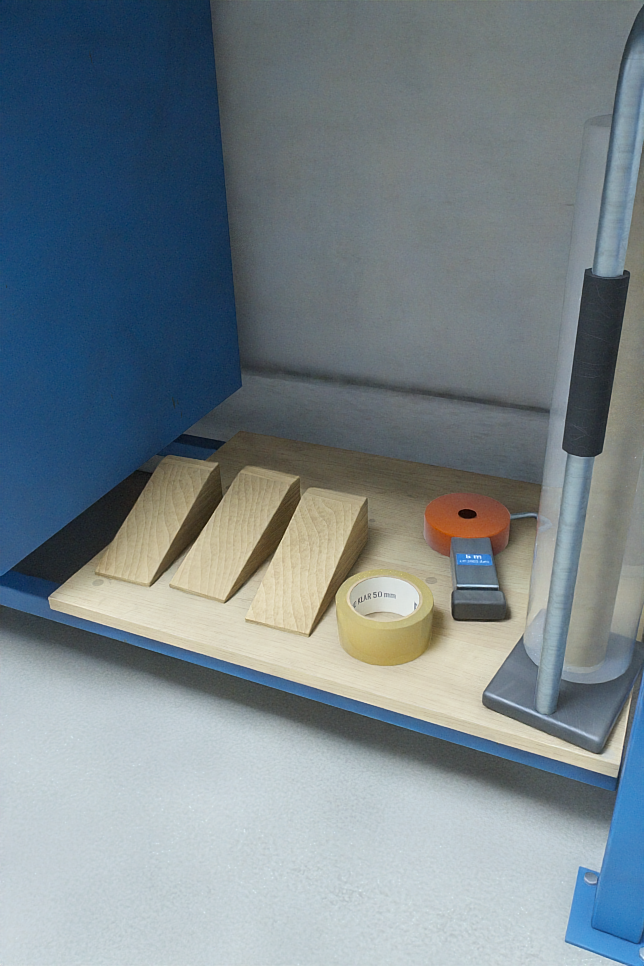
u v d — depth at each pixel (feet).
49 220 2.947
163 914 2.734
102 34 3.023
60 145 2.931
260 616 3.104
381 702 2.789
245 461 4.213
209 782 3.191
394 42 3.504
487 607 3.032
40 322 2.998
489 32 3.340
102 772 3.249
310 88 3.739
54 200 2.952
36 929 2.702
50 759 3.313
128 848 2.952
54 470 3.213
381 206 3.860
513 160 3.529
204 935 2.668
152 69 3.317
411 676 2.844
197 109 3.647
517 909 2.711
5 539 3.035
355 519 3.336
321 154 3.861
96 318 3.278
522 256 3.702
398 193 3.798
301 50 3.677
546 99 3.369
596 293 1.915
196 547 3.408
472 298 3.887
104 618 3.202
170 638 3.093
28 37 2.712
